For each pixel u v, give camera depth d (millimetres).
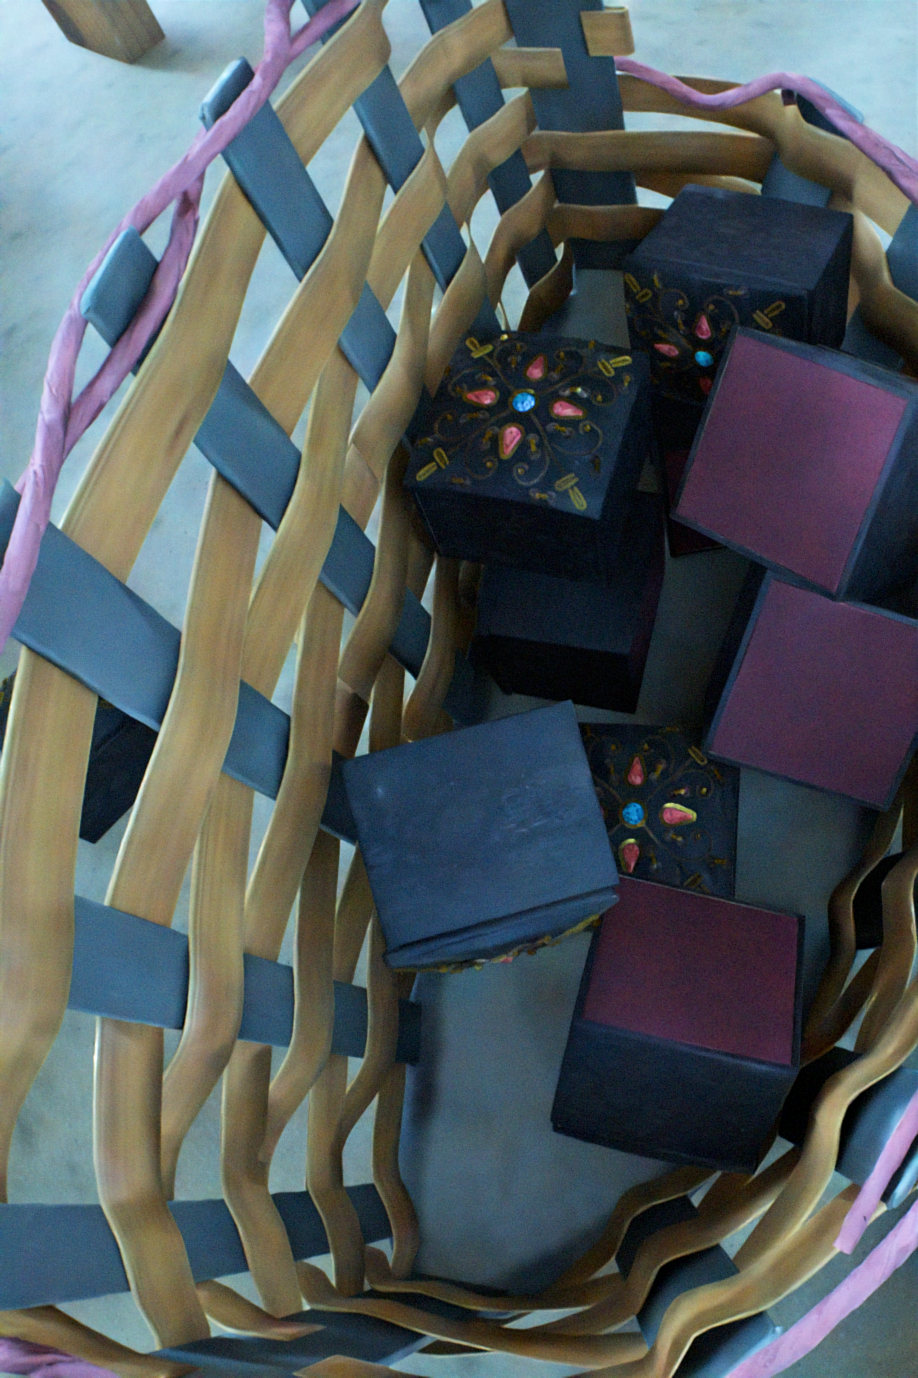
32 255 468
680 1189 322
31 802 154
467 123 300
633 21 501
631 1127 279
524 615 326
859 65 488
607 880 253
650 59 488
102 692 173
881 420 251
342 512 266
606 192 378
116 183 481
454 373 288
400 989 344
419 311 296
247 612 225
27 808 152
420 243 289
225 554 214
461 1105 347
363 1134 351
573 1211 339
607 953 275
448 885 244
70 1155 345
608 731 325
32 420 432
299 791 254
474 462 280
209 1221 210
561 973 358
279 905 255
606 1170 342
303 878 267
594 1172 342
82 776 170
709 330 299
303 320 226
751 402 270
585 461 281
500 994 357
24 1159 343
